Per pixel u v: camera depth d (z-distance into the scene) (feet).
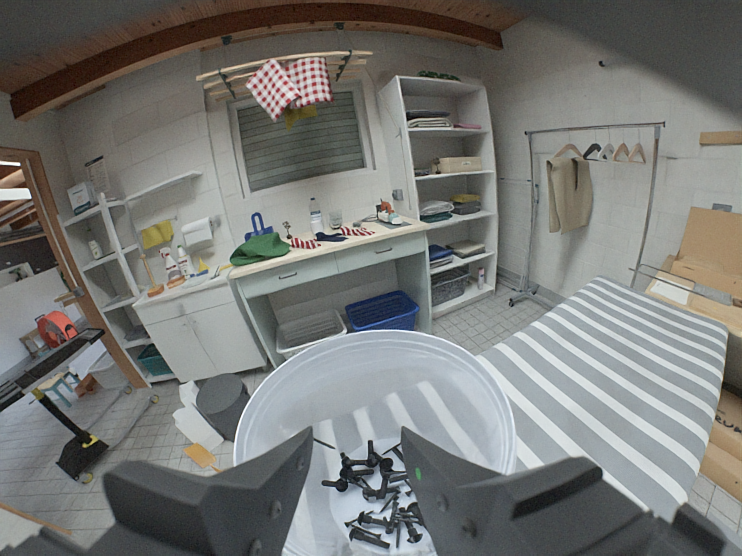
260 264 3.935
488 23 3.875
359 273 6.666
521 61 4.197
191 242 4.439
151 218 4.202
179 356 4.292
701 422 0.399
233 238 5.223
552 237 5.515
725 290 1.264
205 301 4.179
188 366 4.438
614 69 2.334
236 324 4.552
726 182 1.357
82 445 2.342
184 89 3.503
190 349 4.344
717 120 1.230
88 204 3.153
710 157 1.474
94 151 3.164
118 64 2.155
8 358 4.368
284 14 2.934
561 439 0.692
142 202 3.994
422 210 5.527
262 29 2.983
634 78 2.092
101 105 2.867
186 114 3.749
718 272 1.388
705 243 1.703
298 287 6.238
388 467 0.710
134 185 3.784
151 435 3.256
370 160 5.984
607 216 3.725
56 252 2.845
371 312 6.572
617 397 0.729
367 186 5.946
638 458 0.448
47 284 7.478
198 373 4.576
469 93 5.148
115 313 4.240
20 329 5.302
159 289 3.934
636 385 0.725
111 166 3.494
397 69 5.043
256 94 3.125
